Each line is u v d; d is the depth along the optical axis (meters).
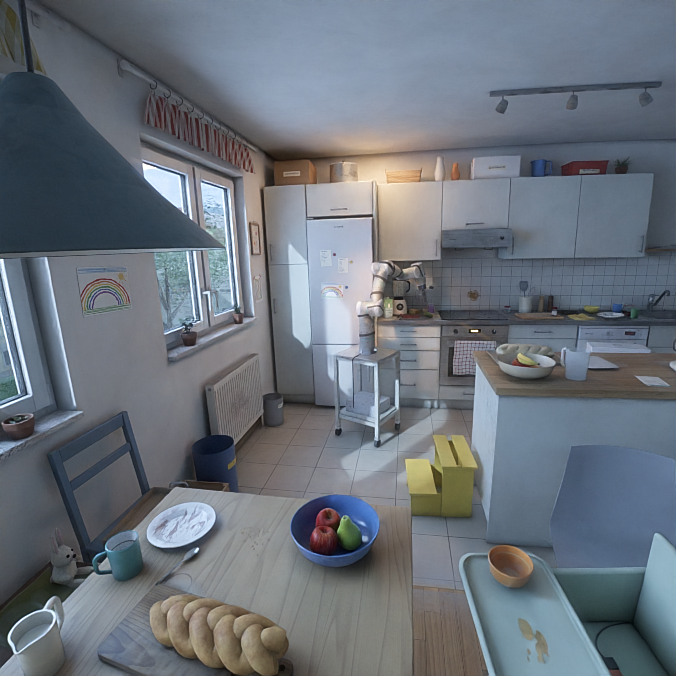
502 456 1.882
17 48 1.187
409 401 3.803
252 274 3.352
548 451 1.838
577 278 3.744
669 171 3.399
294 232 3.534
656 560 0.920
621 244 3.305
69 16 1.411
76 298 1.536
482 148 3.623
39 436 1.338
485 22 1.569
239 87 2.154
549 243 3.404
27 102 0.353
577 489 1.461
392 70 2.005
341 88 2.219
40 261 1.407
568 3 1.432
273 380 3.919
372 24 1.575
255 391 3.192
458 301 3.989
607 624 0.996
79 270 1.546
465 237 3.384
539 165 3.376
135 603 0.888
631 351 2.572
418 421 3.490
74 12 1.389
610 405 1.738
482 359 2.231
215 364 2.709
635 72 2.023
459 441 2.386
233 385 2.782
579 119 2.822
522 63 1.937
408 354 3.626
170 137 2.141
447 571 1.840
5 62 1.211
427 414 3.631
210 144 2.425
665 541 0.900
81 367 1.564
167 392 2.155
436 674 1.373
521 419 1.823
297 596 0.903
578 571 0.981
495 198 3.392
